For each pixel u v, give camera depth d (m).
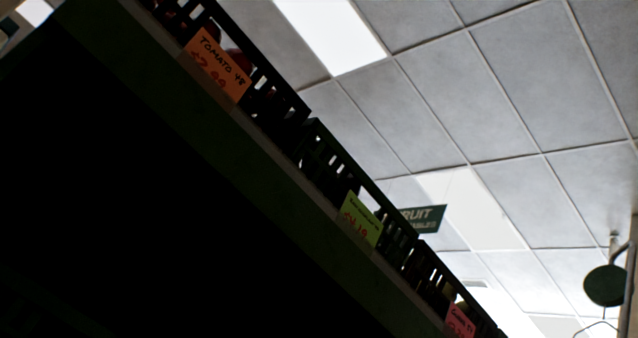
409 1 3.382
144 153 1.166
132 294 1.338
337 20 3.753
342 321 1.462
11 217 1.172
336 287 0.974
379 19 3.598
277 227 0.879
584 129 3.591
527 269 5.232
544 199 4.316
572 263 4.834
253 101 0.929
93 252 1.285
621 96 3.272
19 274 0.670
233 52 0.922
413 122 4.263
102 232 1.305
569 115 3.553
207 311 1.479
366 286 1.010
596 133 3.575
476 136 4.081
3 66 0.645
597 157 3.736
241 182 0.839
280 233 0.891
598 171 3.832
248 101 0.940
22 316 1.094
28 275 1.181
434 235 5.473
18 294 0.668
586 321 5.526
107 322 1.287
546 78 3.402
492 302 6.062
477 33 3.362
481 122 3.943
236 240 1.364
